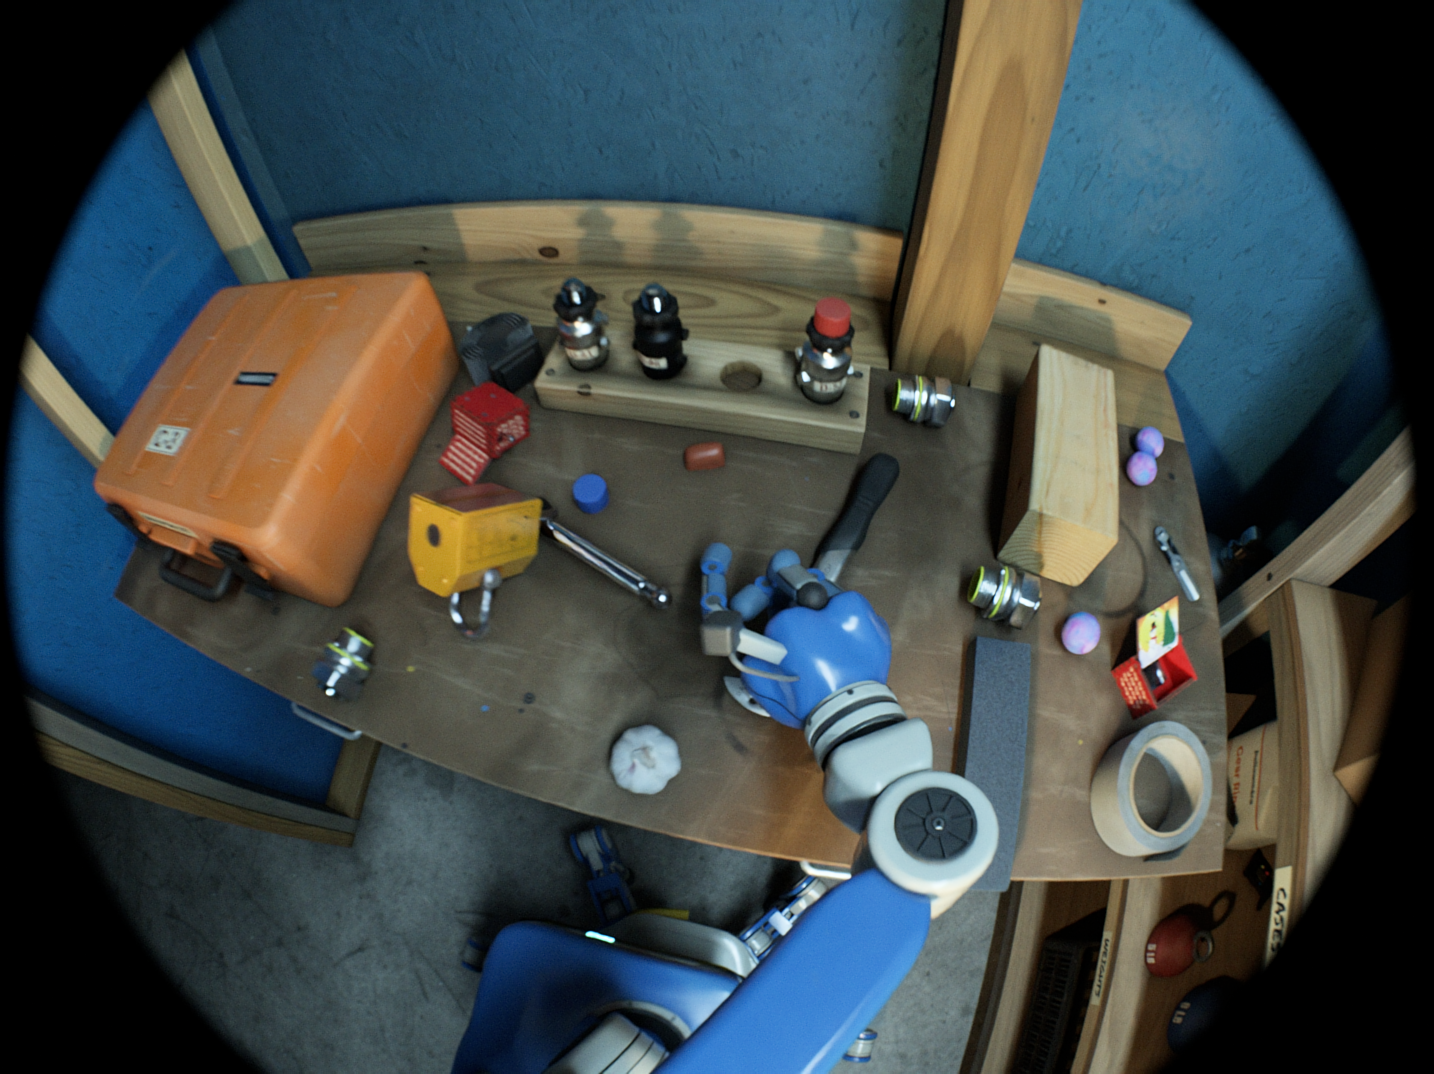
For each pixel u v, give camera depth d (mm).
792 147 584
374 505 550
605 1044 397
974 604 492
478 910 1115
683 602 523
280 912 1060
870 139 553
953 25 346
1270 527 845
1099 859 388
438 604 528
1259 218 434
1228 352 605
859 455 592
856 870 298
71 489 516
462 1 460
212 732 839
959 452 591
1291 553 479
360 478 519
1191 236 502
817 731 346
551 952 560
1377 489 335
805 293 715
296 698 481
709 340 624
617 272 748
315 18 457
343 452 487
